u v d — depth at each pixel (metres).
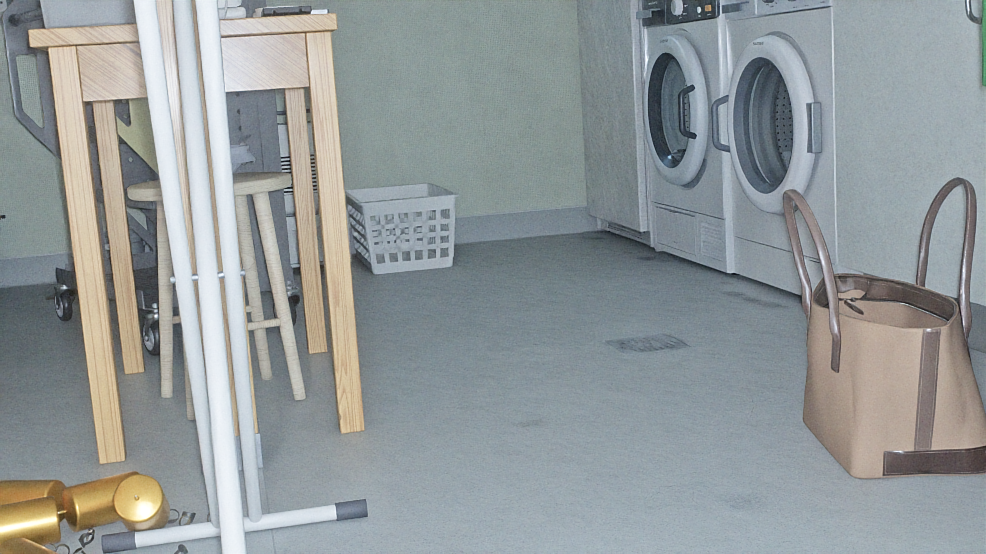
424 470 1.970
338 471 1.993
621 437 2.076
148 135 2.874
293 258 4.045
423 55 4.437
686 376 2.448
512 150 4.565
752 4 3.188
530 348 2.783
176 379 2.707
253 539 1.717
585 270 3.796
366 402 2.409
